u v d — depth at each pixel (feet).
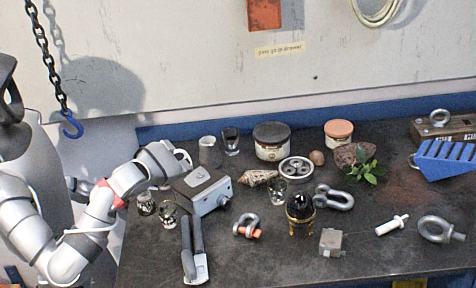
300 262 3.449
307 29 4.067
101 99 4.353
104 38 4.031
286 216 3.824
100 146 4.819
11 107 3.319
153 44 4.080
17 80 4.210
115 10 3.901
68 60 4.127
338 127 4.376
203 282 3.348
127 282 3.457
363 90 4.594
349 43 4.155
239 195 4.072
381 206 3.810
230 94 4.384
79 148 4.821
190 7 3.915
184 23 3.989
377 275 3.297
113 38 4.034
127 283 3.450
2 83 2.973
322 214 3.803
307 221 3.517
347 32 4.098
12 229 2.918
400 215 3.715
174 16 3.952
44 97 4.316
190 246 3.550
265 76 4.297
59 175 3.572
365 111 4.681
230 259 3.533
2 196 2.965
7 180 3.032
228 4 3.916
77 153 4.854
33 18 3.688
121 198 2.899
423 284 5.186
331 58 4.228
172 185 3.985
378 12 3.933
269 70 4.266
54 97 4.320
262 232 3.714
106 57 4.127
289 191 4.051
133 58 4.143
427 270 3.290
